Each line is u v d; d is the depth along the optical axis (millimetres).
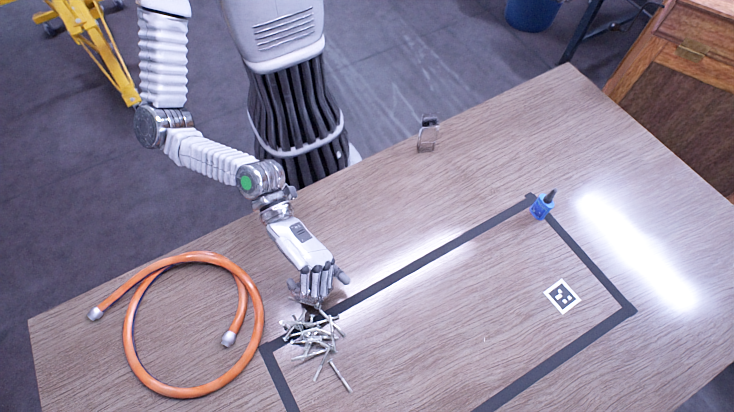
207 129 2086
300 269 706
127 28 2466
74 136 2063
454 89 2223
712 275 867
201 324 817
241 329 812
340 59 2336
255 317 806
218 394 755
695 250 895
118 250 1760
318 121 1261
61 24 2483
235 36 952
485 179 985
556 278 864
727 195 1248
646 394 755
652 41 1058
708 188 973
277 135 1269
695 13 959
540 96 1117
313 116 1243
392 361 783
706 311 830
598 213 940
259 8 888
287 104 1168
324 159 1406
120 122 2108
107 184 1924
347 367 777
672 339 803
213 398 751
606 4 2581
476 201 955
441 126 1065
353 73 2282
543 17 2352
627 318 823
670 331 811
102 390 758
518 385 762
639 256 888
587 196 962
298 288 736
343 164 1495
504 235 913
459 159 1014
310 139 1288
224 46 2389
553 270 873
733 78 1009
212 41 2410
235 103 2172
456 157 1017
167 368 776
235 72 2285
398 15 2527
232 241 905
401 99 2187
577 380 767
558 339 803
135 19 2507
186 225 1819
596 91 1126
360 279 863
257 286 855
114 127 2092
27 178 1940
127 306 834
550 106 1100
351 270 872
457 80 2256
